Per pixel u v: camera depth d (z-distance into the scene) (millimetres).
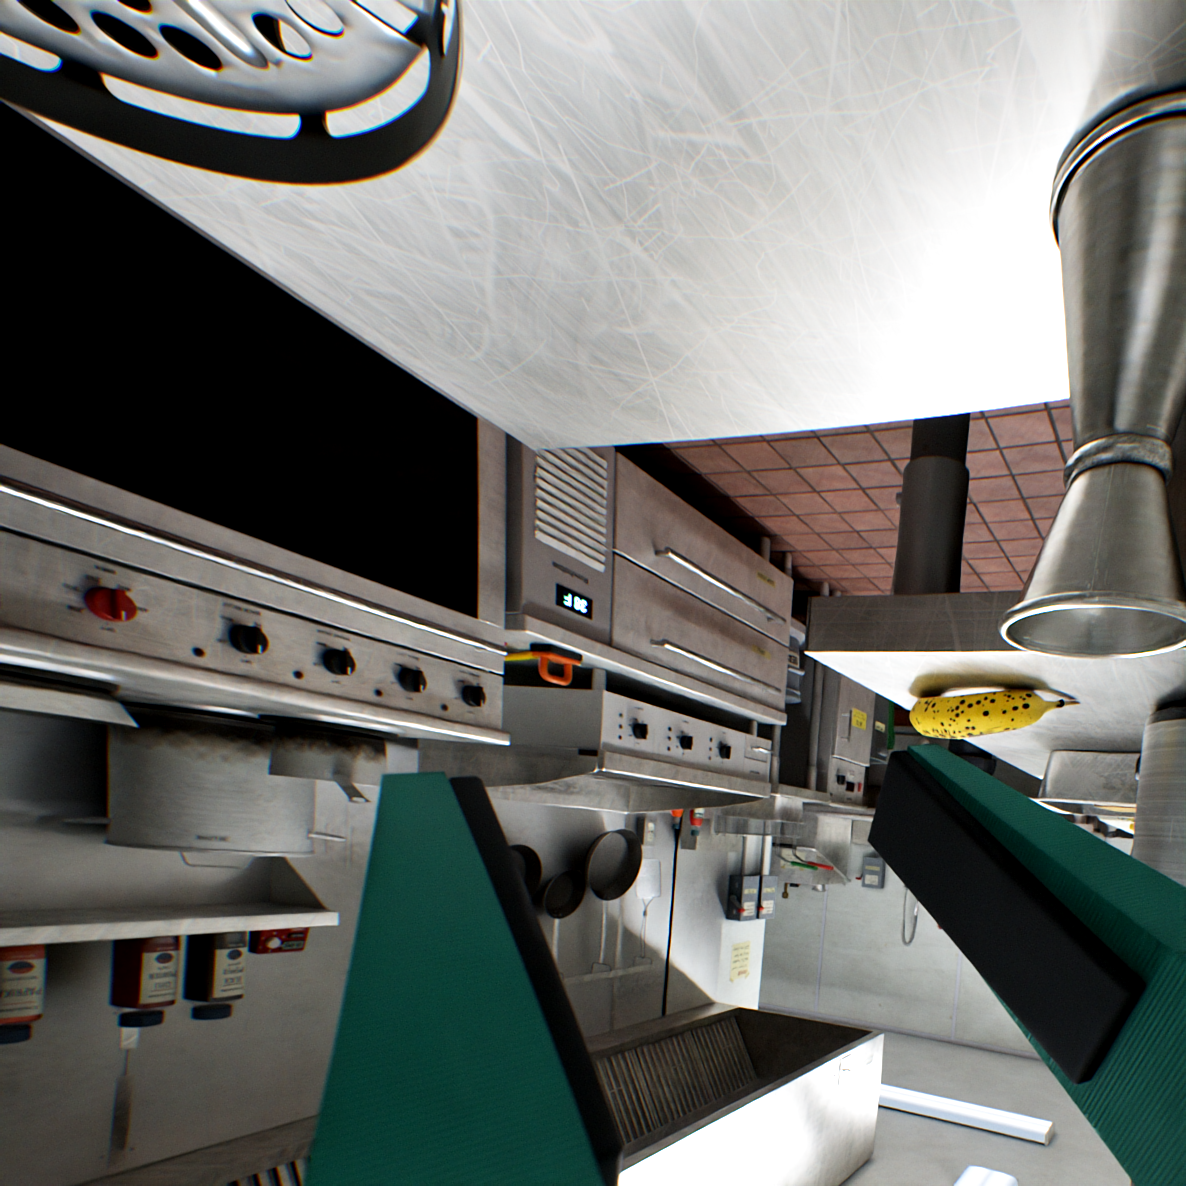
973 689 690
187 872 2068
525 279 260
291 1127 2408
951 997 6460
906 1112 4739
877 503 2618
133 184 1343
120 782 1797
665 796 3279
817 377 288
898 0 170
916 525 613
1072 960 59
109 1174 2102
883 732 4180
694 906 4065
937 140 196
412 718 1724
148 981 1889
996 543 2858
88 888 1921
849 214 218
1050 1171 4097
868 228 222
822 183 210
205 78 113
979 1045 6381
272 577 1449
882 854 78
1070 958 59
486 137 213
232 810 1829
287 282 283
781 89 189
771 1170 3028
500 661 1928
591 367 300
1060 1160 4254
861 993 6751
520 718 2362
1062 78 181
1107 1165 4259
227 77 112
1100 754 1021
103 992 2037
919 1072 5568
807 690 3589
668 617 2414
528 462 1936
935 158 201
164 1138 2180
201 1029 2211
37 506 1259
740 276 245
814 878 6175
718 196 218
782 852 6202
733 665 2743
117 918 1824
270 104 115
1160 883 61
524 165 219
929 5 170
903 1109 4730
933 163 202
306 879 2382
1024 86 183
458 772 2451
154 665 1356
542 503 1972
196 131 119
